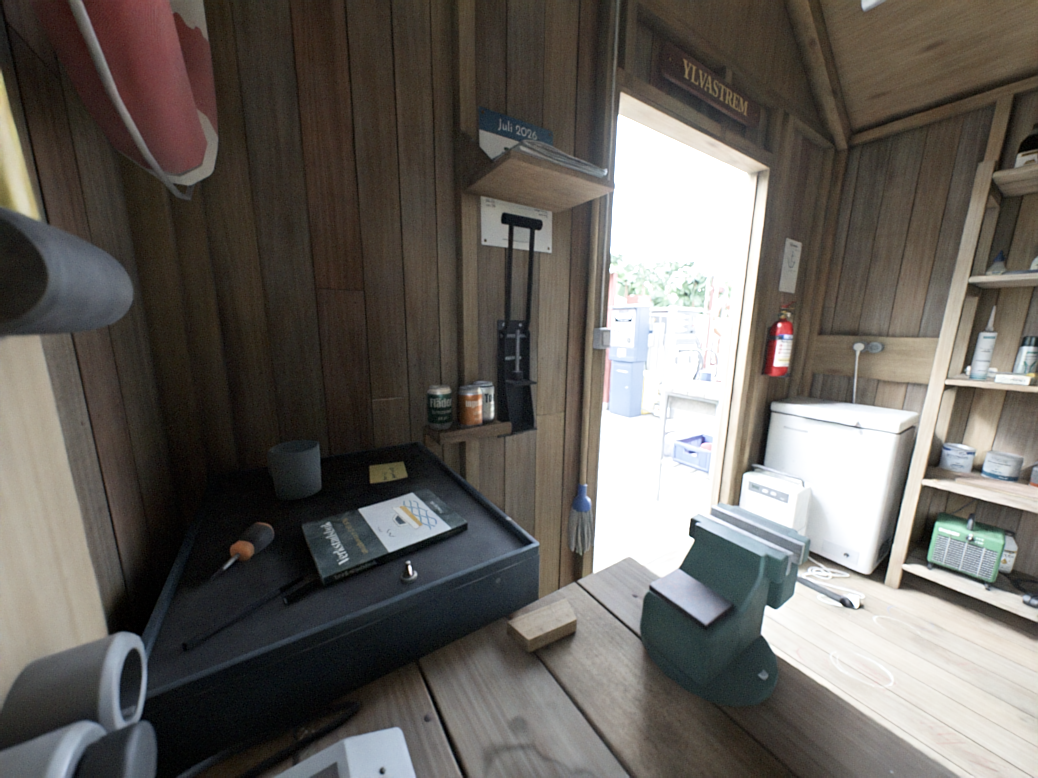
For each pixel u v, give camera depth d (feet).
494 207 3.516
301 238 2.726
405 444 3.169
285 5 2.468
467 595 1.559
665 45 4.117
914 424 6.572
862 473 5.936
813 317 7.545
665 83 4.497
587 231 4.194
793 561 1.425
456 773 1.040
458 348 3.533
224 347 2.582
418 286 3.251
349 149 2.800
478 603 1.598
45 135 1.319
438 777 1.030
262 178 2.548
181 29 1.817
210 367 2.441
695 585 1.383
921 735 3.769
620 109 4.262
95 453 1.428
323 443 3.035
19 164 0.575
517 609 1.733
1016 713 3.994
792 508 6.173
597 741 1.124
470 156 2.992
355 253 2.937
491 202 3.491
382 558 1.640
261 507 2.124
